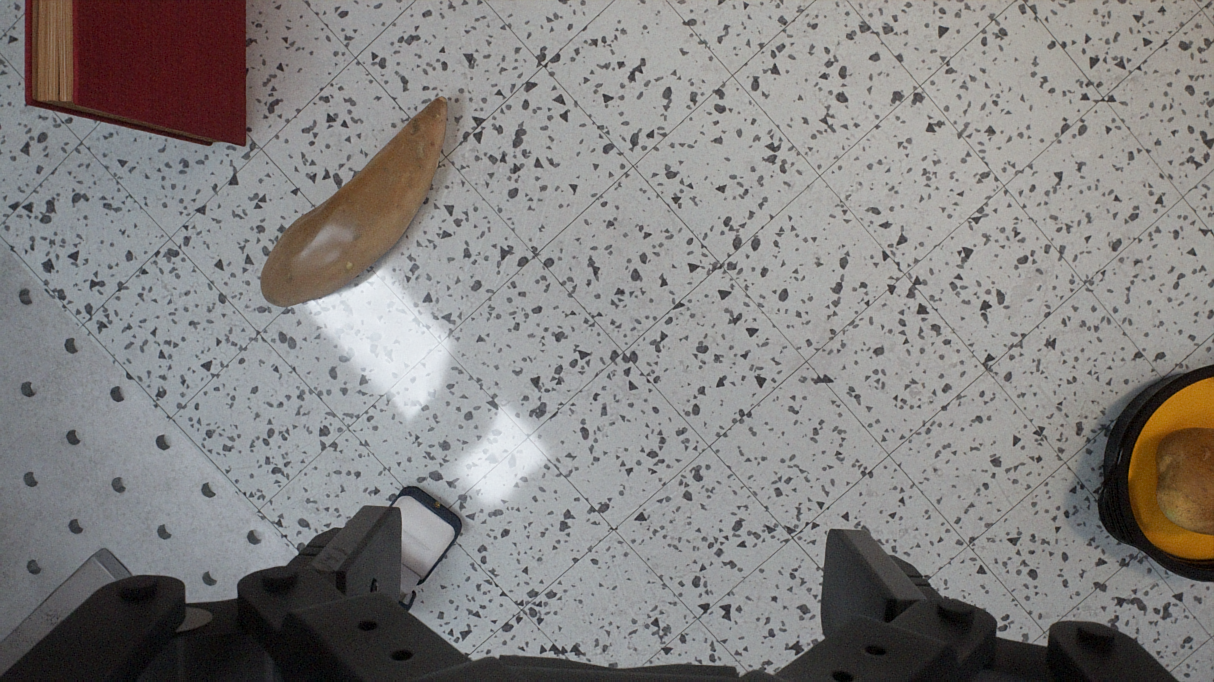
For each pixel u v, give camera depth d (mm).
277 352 653
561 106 632
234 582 676
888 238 640
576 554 668
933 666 102
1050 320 646
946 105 629
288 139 635
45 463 666
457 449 660
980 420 655
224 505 669
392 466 662
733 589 670
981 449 657
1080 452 657
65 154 638
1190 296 643
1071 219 638
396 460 661
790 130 632
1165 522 638
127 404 661
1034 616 671
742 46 626
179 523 671
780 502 662
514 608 673
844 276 643
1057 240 639
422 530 647
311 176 638
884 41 625
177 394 657
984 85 628
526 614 674
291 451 661
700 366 652
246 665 121
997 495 661
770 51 626
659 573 669
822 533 665
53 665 99
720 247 642
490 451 660
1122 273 642
